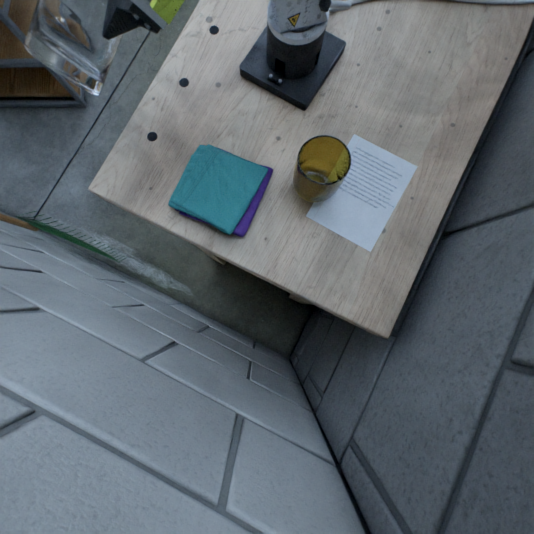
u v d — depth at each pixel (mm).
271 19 392
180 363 532
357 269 430
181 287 1292
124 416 301
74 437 243
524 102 442
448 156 452
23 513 171
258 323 1267
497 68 470
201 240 439
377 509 320
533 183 336
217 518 234
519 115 437
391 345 464
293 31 393
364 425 423
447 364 322
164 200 448
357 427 446
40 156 1382
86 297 648
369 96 467
